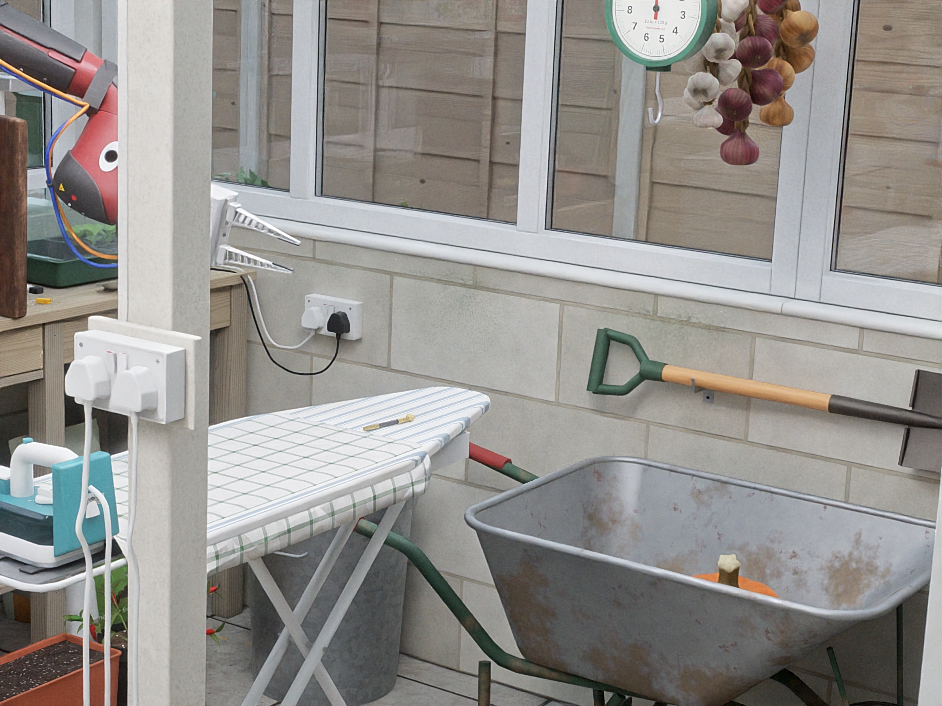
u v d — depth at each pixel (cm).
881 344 361.4
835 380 368.0
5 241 377.4
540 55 398.7
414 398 323.4
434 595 433.0
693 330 383.8
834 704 379.9
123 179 219.4
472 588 426.5
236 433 296.9
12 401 463.6
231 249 263.4
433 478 427.6
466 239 417.2
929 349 356.2
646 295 388.6
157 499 224.8
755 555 371.6
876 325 360.2
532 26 398.7
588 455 403.1
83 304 397.4
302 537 266.1
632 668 338.2
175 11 211.2
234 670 427.8
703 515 378.8
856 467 368.6
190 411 217.3
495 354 412.3
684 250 389.0
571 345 400.9
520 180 406.7
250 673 426.5
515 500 362.8
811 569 365.2
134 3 213.7
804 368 371.3
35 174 464.2
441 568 430.6
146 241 218.8
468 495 422.8
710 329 381.6
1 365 383.8
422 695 418.5
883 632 371.2
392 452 289.5
